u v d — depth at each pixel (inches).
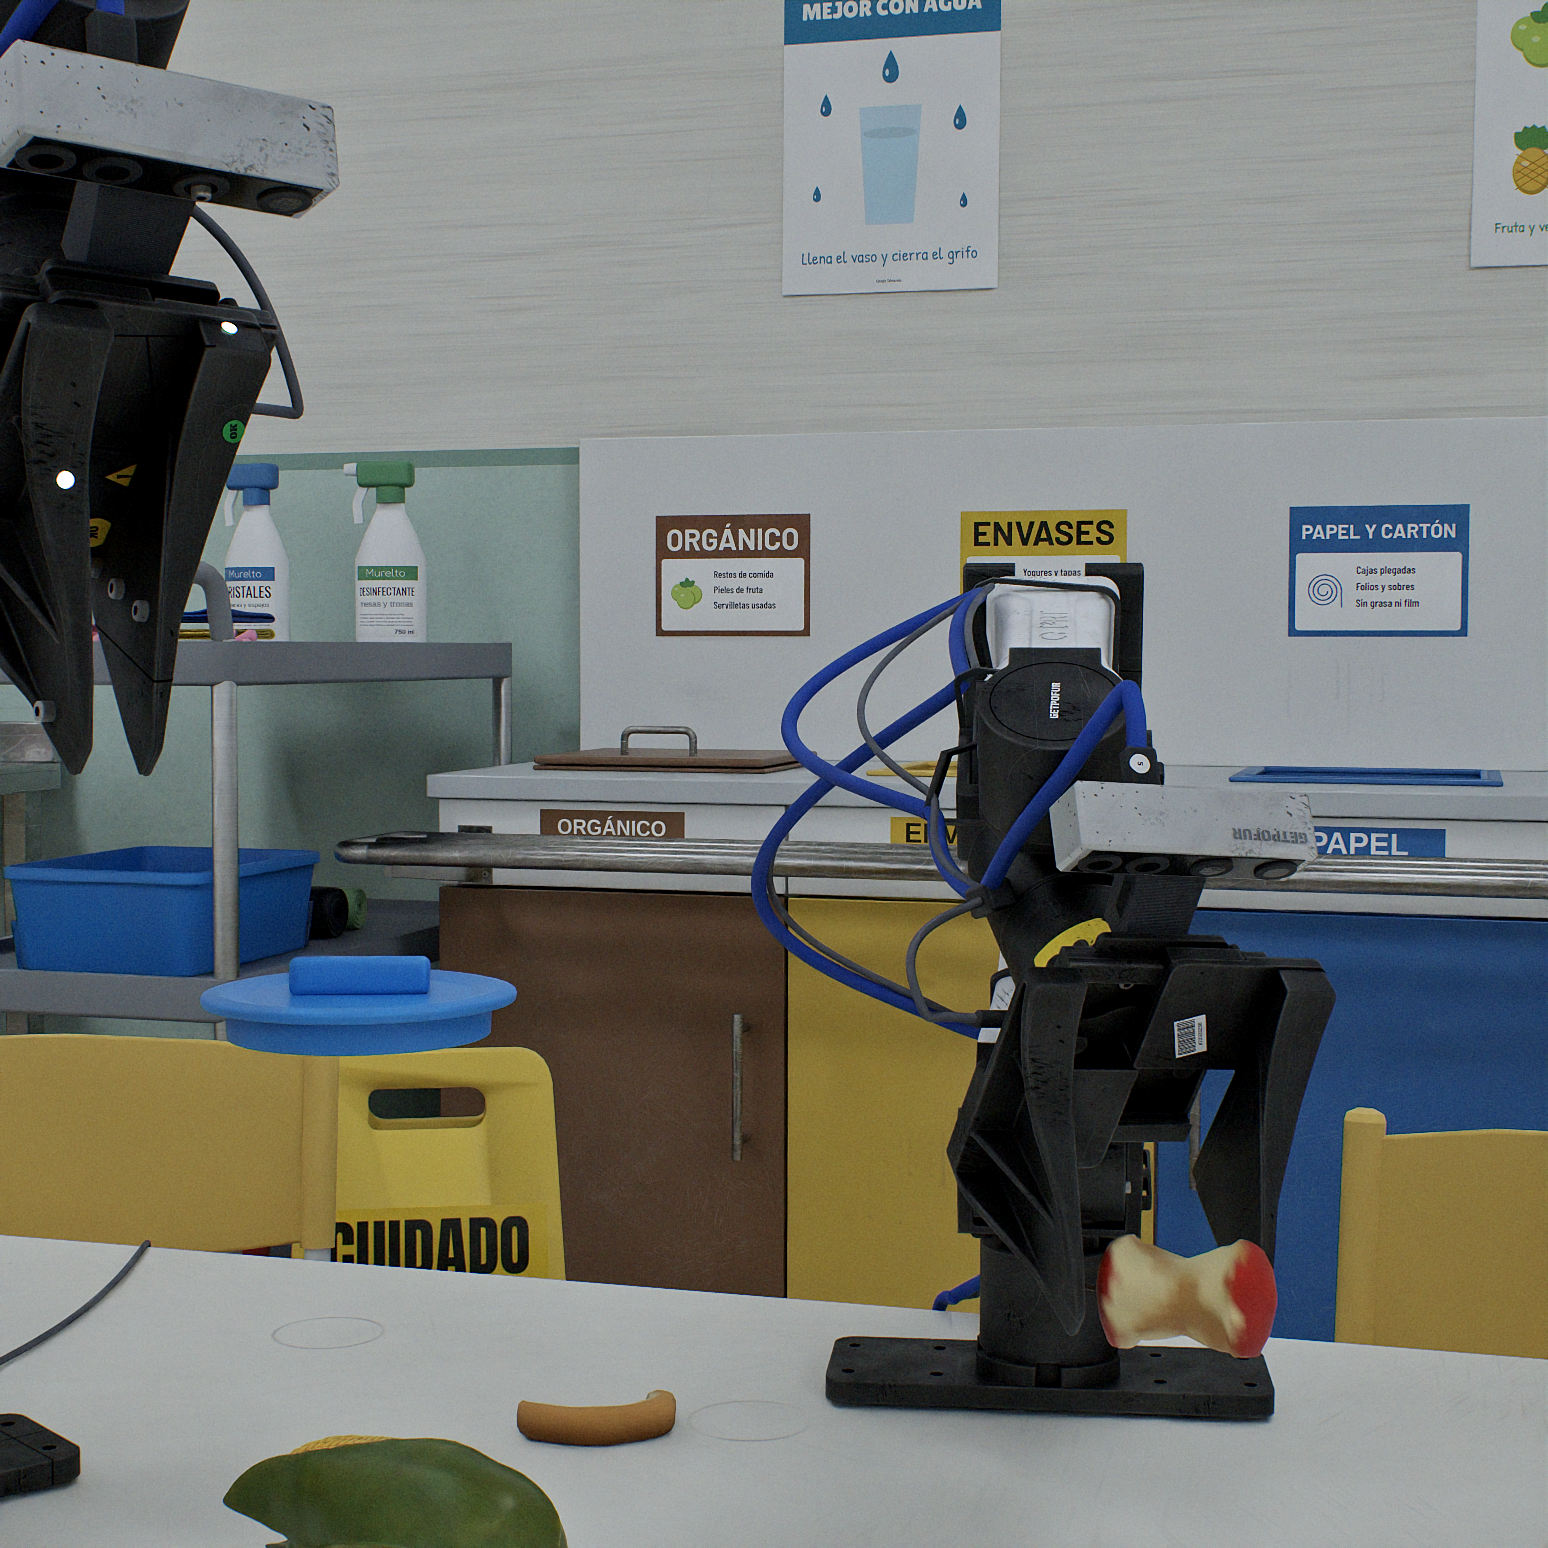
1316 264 119.73
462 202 132.28
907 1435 40.65
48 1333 46.08
